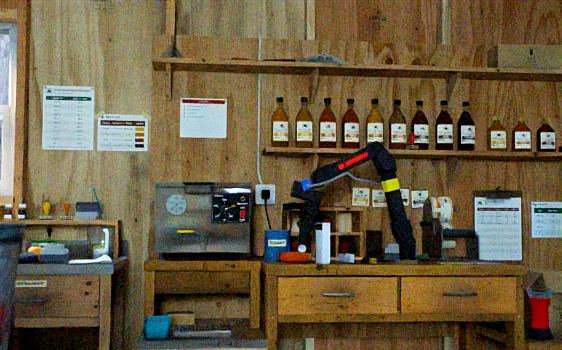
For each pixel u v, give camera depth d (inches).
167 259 123.81
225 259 124.83
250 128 136.13
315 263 114.19
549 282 121.37
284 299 110.53
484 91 141.62
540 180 141.94
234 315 134.00
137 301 136.07
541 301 117.03
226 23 140.67
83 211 128.40
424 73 135.74
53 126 135.97
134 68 138.25
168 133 134.38
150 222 133.17
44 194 135.20
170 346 107.77
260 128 136.34
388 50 139.89
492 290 114.25
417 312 112.73
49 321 108.37
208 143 135.11
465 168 140.38
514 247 139.92
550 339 116.58
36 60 136.31
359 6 143.81
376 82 139.30
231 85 136.15
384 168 114.11
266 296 112.41
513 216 140.23
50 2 137.15
